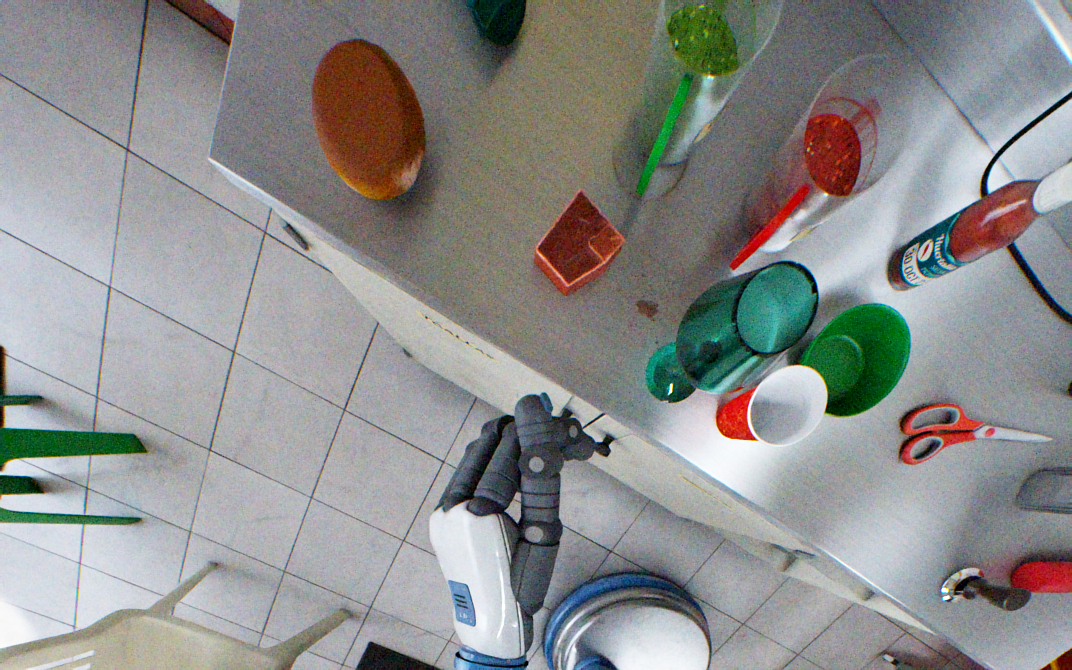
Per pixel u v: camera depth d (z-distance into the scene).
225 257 1.029
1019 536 0.591
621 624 1.338
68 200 0.959
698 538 1.470
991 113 0.356
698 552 1.497
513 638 0.329
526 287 0.428
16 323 1.077
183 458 1.273
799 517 0.567
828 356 0.463
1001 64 0.325
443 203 0.391
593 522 1.429
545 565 0.296
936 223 0.408
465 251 0.411
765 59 0.347
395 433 1.262
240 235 1.008
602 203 0.395
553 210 0.396
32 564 1.428
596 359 0.464
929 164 0.385
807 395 0.416
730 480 0.539
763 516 0.594
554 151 0.374
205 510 1.358
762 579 1.561
